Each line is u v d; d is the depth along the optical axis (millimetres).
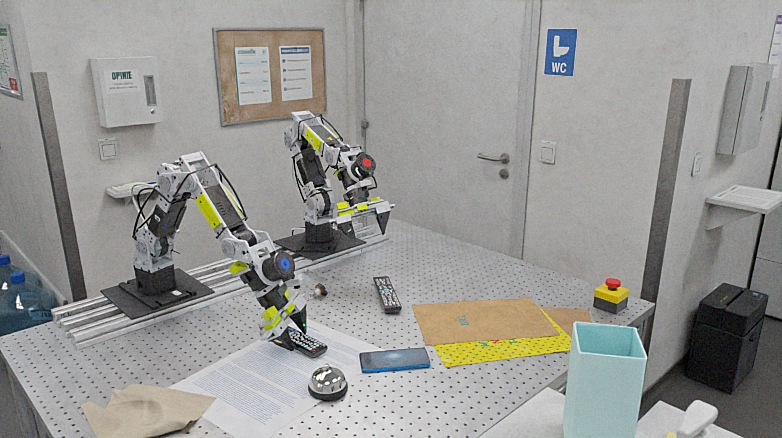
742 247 3262
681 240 2544
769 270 3406
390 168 3492
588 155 2532
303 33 3307
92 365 1341
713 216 2702
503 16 2694
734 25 2393
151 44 2762
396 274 1834
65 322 1452
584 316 1566
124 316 1490
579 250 2666
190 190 1365
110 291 1608
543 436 905
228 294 1664
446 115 3078
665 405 1479
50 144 2563
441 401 1214
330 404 1204
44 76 2489
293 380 1284
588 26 2407
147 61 2672
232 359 1365
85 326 1433
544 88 2618
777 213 3312
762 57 2739
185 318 1557
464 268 1880
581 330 877
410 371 1319
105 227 2809
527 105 2688
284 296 1397
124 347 1416
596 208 2558
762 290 3456
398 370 1323
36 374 1306
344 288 1736
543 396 1003
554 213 2721
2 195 3662
